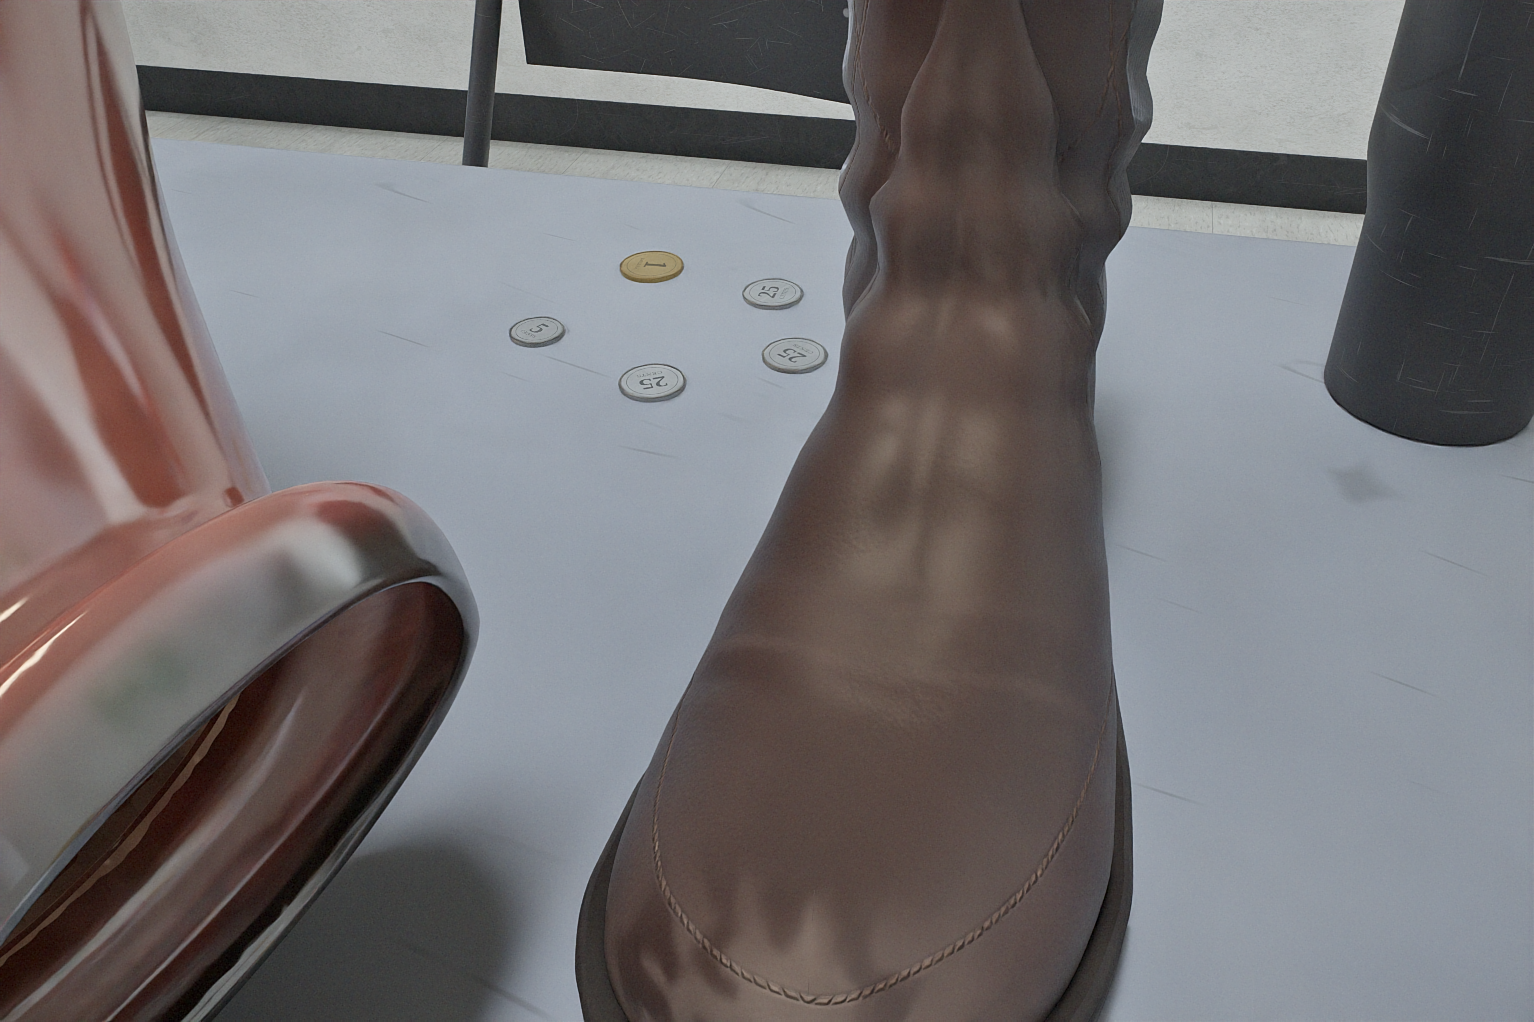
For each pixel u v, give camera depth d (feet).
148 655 0.522
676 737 0.870
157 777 0.869
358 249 1.810
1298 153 7.427
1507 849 0.961
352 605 0.608
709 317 1.636
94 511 0.597
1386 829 0.978
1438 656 1.126
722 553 1.256
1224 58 7.222
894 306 0.938
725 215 1.882
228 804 0.865
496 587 1.220
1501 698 1.085
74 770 0.492
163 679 0.523
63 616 0.512
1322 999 0.866
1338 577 1.213
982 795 0.791
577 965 0.809
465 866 0.964
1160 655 1.133
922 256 0.929
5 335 0.589
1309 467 1.356
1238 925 0.913
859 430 0.924
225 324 1.641
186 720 0.524
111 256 0.676
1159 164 7.651
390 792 0.897
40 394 0.594
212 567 0.555
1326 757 1.036
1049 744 0.830
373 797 0.897
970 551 0.880
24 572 0.564
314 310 1.667
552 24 3.561
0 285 0.596
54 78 0.695
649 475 1.362
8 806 0.478
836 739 0.811
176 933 0.869
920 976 0.707
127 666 0.515
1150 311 1.631
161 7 8.721
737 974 0.703
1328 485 1.330
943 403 0.925
